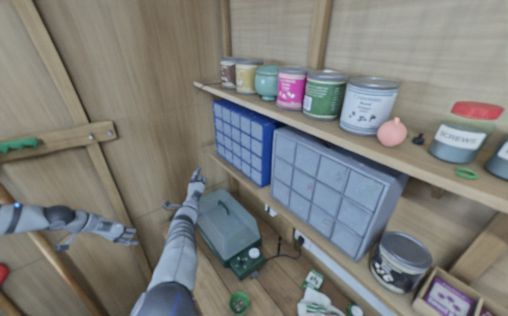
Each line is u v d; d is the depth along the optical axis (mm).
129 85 956
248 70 807
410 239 577
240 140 968
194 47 1060
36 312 1127
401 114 607
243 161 1003
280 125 857
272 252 1170
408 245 561
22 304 1070
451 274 605
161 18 929
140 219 1267
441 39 500
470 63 477
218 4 1049
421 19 516
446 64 506
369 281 597
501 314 516
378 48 602
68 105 829
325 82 557
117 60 895
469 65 479
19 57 740
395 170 539
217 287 1005
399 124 452
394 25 559
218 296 971
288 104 683
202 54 1098
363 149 475
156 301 347
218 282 1025
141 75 969
